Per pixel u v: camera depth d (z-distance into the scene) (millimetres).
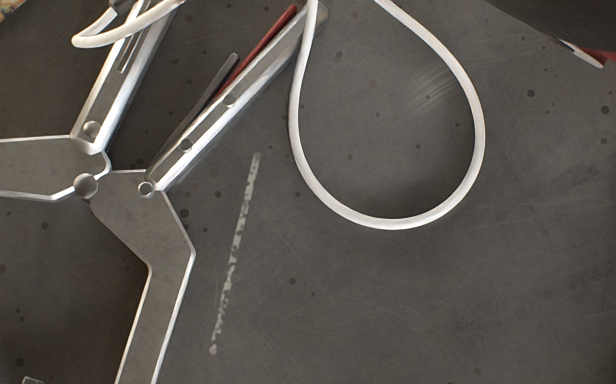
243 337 750
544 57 778
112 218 748
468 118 771
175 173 752
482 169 766
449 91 775
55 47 783
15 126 775
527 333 748
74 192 756
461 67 773
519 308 751
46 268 759
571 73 776
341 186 765
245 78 758
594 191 762
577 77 775
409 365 746
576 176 764
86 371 748
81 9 787
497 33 781
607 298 751
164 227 747
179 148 750
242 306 753
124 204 749
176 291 741
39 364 749
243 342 749
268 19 784
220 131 760
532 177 765
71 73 780
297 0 786
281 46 762
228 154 770
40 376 747
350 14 784
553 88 774
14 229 763
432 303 752
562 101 773
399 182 765
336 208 758
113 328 752
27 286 757
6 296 756
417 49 780
